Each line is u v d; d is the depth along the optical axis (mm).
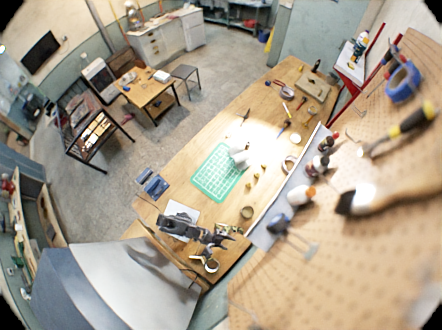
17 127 1476
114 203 1578
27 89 1556
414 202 81
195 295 508
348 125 474
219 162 844
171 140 1862
